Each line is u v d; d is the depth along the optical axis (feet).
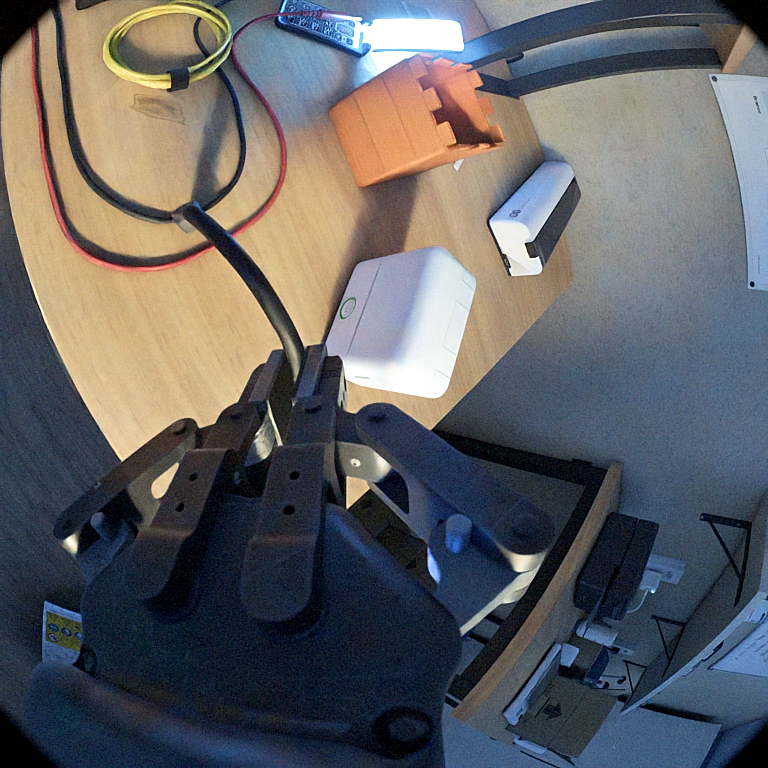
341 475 0.342
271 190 0.636
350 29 0.632
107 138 0.381
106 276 0.452
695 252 1.196
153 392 0.539
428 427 1.031
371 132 0.648
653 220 1.283
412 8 0.777
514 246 1.135
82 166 0.360
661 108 0.899
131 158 0.429
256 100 0.561
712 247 1.109
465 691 1.318
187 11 0.352
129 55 0.333
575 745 1.421
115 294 0.469
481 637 6.910
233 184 0.570
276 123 0.597
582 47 0.939
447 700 4.147
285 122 0.619
